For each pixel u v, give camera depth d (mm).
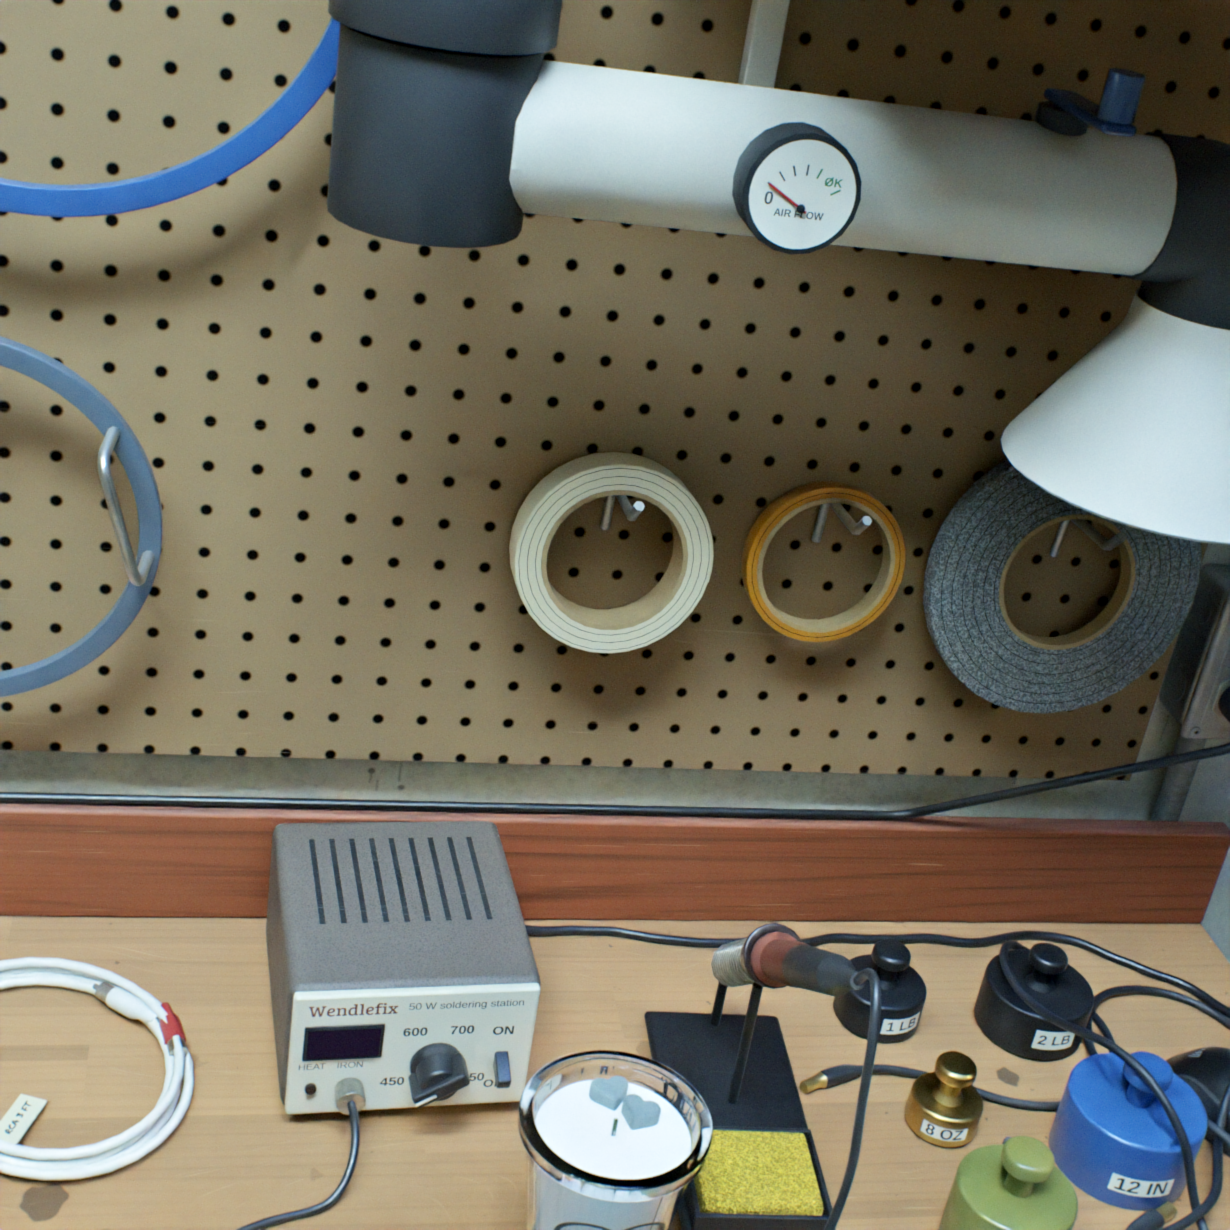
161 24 828
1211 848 1173
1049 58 917
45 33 820
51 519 933
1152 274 824
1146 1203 951
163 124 849
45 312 881
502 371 942
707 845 1092
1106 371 860
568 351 944
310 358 919
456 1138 923
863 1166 951
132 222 869
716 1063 992
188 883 1032
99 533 942
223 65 842
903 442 1009
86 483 928
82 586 955
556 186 743
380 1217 868
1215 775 1204
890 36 896
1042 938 1157
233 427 928
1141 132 947
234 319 901
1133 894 1179
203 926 1041
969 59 910
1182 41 927
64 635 966
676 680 1056
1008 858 1143
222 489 944
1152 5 914
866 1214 920
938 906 1152
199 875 1031
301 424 935
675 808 1082
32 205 821
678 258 931
